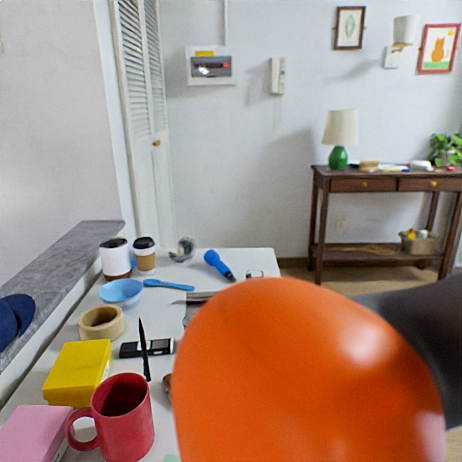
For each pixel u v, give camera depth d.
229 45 2.080
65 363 0.602
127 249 0.970
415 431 0.122
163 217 2.017
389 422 0.114
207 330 0.146
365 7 1.994
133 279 0.911
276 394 0.116
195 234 2.522
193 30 2.052
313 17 2.026
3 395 0.623
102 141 1.209
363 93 2.174
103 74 1.135
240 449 0.120
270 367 0.121
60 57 1.114
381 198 2.420
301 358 0.120
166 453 0.491
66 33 1.089
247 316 0.138
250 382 0.122
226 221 2.485
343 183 2.044
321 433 0.108
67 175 1.252
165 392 0.595
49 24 1.081
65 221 1.316
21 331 0.671
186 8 2.012
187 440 0.147
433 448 0.131
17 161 1.235
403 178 2.033
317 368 0.117
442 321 0.181
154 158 1.773
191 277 0.997
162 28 2.049
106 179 1.257
